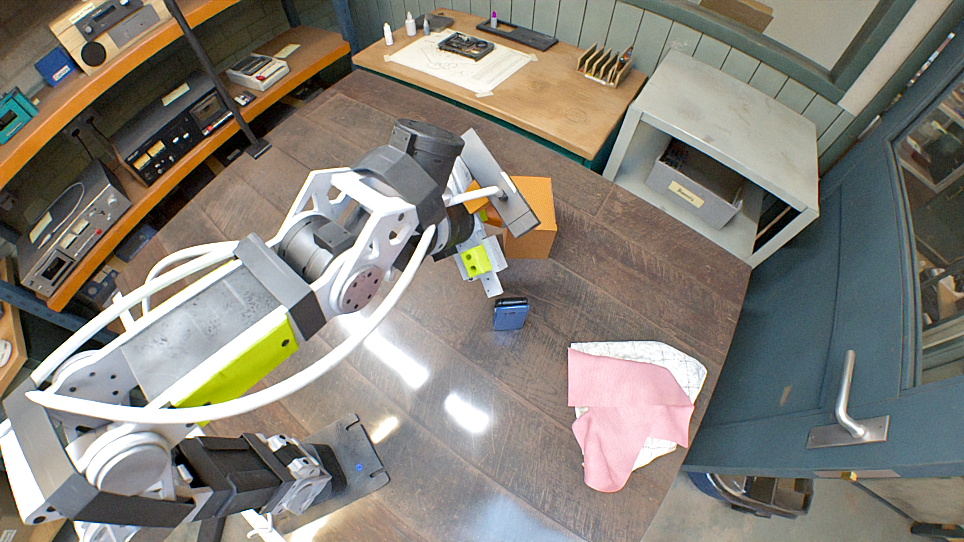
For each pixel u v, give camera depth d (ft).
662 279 2.099
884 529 2.883
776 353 2.289
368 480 1.572
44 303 2.290
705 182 3.214
